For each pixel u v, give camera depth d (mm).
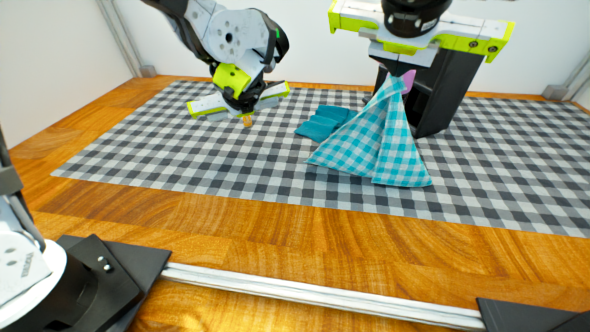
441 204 434
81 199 453
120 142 589
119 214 426
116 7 768
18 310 213
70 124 656
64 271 249
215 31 255
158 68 905
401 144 400
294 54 792
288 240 384
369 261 356
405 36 242
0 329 210
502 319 276
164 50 853
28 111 603
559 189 458
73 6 680
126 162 532
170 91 806
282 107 713
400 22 217
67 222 415
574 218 408
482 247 371
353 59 774
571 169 499
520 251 366
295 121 653
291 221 411
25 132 601
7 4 546
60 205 443
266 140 588
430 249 370
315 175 494
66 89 684
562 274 339
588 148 551
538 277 336
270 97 454
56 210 434
